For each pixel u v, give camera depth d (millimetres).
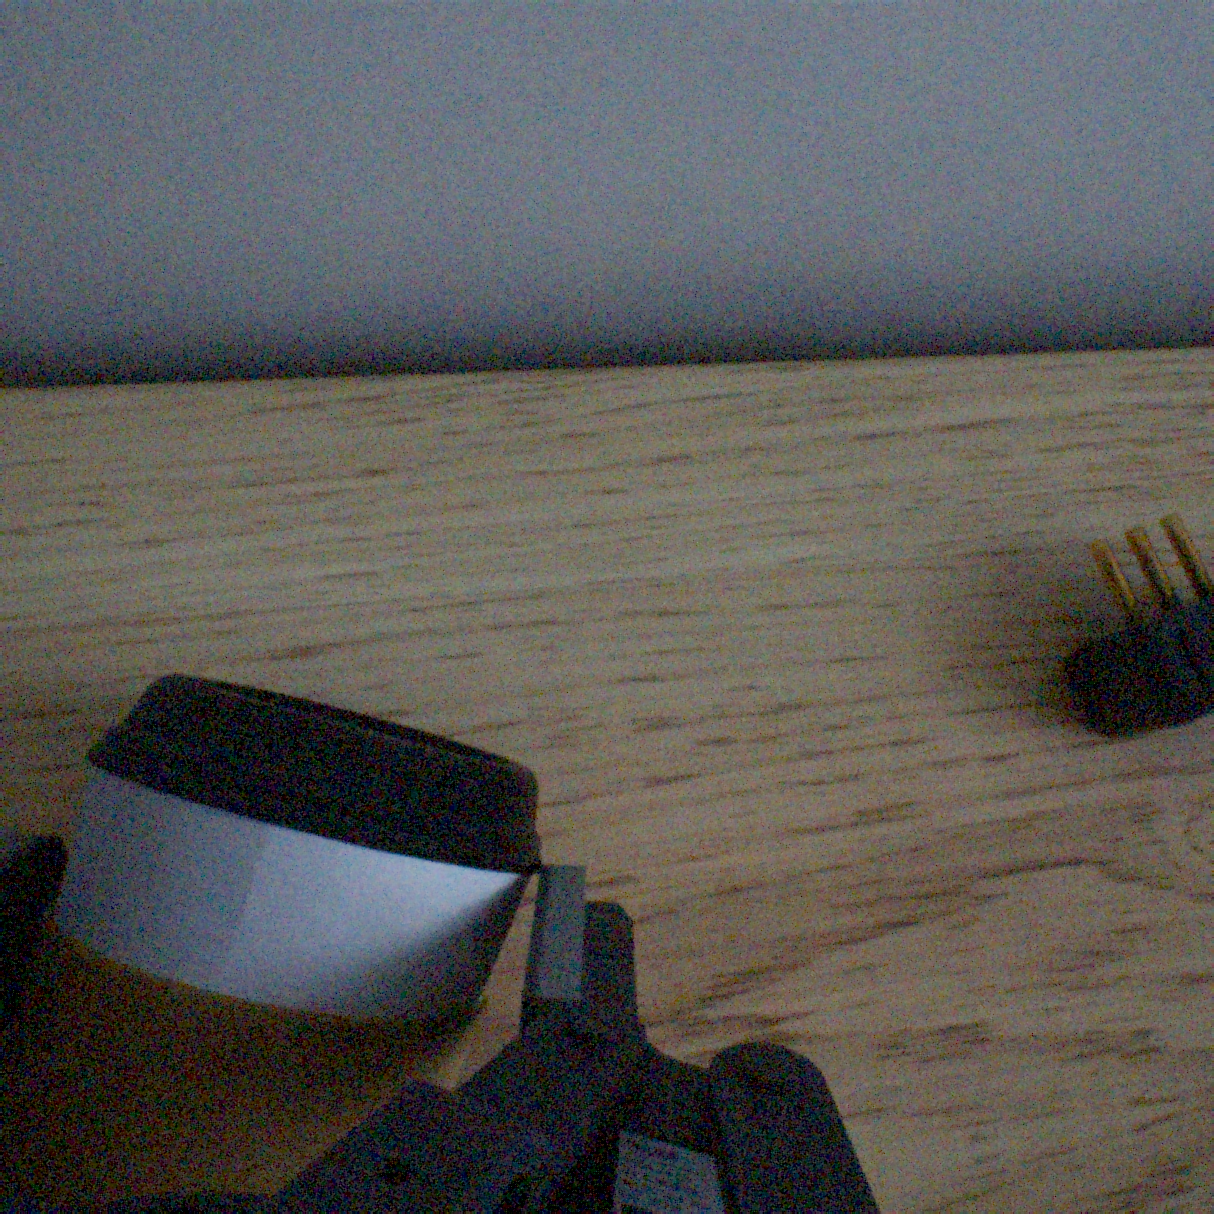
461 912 130
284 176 167
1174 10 157
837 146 178
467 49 146
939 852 198
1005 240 216
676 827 190
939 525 219
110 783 124
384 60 146
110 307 196
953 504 221
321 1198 72
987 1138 184
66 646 180
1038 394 233
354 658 188
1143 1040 194
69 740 175
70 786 173
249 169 164
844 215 199
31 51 137
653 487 209
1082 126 182
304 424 199
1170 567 226
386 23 140
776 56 156
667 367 218
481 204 181
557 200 183
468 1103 84
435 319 216
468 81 152
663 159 175
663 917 185
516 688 192
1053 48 162
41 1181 112
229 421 197
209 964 115
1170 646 186
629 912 184
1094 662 200
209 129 155
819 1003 185
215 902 116
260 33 139
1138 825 207
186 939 115
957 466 224
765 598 206
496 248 194
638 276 210
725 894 188
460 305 212
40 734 175
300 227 180
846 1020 185
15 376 216
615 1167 98
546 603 198
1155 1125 190
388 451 201
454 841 127
